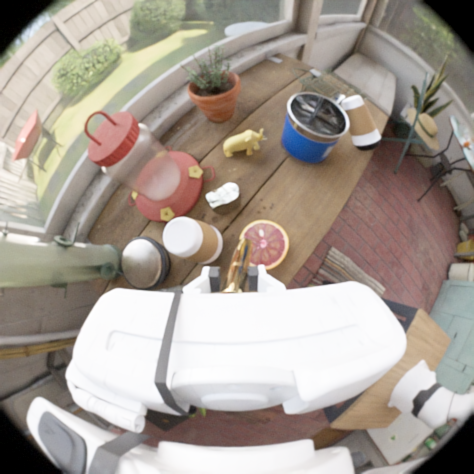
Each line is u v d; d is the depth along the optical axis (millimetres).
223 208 280
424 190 1034
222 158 316
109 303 93
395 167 1082
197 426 911
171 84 294
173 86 303
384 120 307
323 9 286
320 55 572
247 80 343
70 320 427
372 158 1105
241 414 914
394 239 1017
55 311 332
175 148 327
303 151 262
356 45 679
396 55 505
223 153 317
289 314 90
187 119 336
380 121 307
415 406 122
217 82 224
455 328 478
